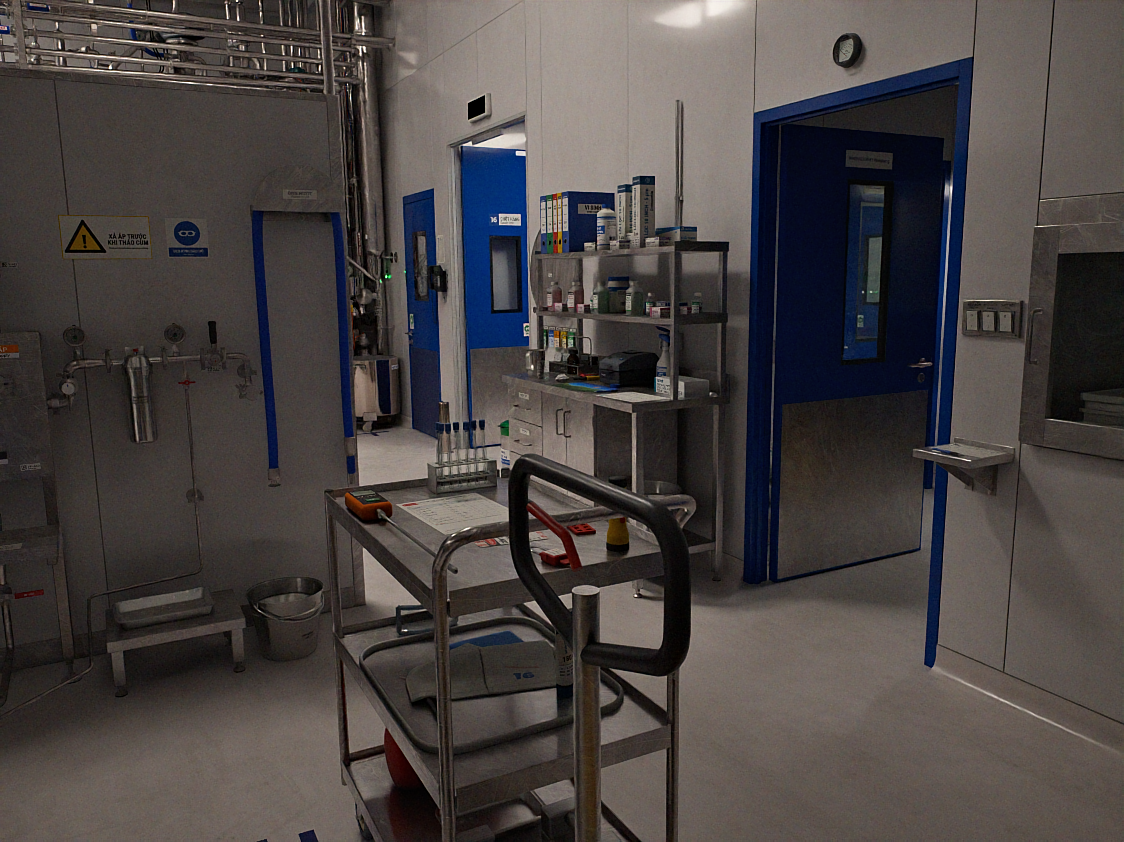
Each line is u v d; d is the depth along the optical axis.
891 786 2.506
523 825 1.982
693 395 4.034
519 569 1.197
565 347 5.547
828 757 2.660
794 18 3.572
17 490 3.250
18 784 2.573
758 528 4.108
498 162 7.268
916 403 4.438
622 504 0.936
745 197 3.936
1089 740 2.714
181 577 3.487
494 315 7.443
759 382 4.002
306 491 3.754
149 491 3.463
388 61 8.221
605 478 4.268
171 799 2.489
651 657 0.915
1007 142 2.799
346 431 3.712
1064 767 2.590
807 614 3.777
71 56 6.864
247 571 3.685
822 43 3.451
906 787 2.500
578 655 1.057
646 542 1.773
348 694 3.104
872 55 3.240
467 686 1.928
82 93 3.169
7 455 3.027
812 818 2.364
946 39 2.960
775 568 4.145
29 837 2.326
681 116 4.300
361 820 2.280
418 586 1.525
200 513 3.564
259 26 7.457
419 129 7.636
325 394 3.733
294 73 7.640
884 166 4.107
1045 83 2.672
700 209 4.233
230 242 3.473
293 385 3.665
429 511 2.028
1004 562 2.943
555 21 5.329
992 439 2.941
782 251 3.911
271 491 3.685
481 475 2.242
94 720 2.943
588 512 1.485
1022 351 2.817
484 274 7.345
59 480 3.310
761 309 3.945
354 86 8.805
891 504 4.457
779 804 2.428
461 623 2.293
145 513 3.467
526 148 5.824
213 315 3.481
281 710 2.995
